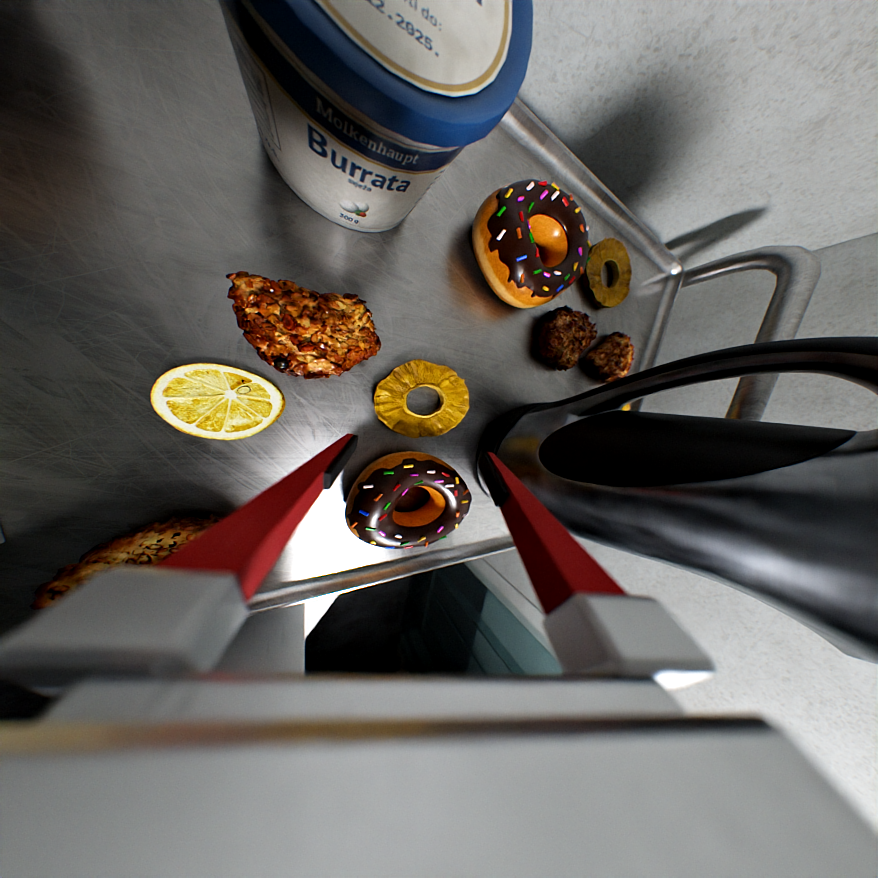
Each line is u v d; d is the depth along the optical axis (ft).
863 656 0.325
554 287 0.593
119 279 0.357
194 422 0.422
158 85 0.334
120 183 0.338
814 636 1.007
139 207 0.351
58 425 0.363
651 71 0.598
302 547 0.574
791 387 1.106
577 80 0.627
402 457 0.548
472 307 0.632
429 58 0.247
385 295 0.529
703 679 1.259
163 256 0.372
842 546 0.279
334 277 0.479
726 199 0.894
